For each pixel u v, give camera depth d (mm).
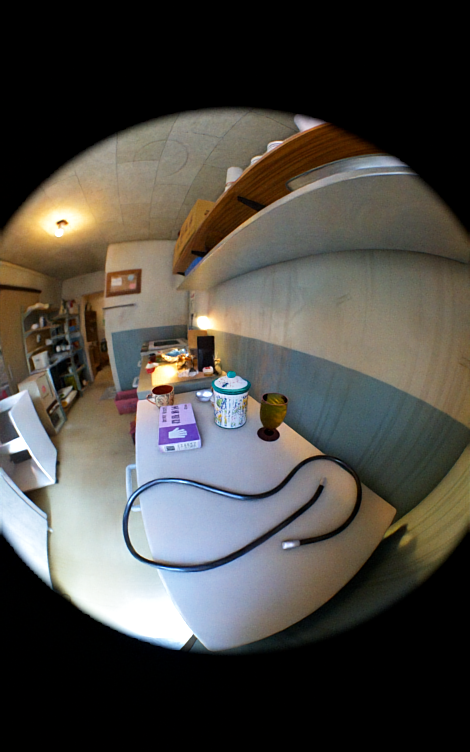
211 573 142
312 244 313
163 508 269
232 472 392
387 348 287
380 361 312
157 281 1770
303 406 595
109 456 1211
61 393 1593
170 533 214
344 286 352
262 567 155
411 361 230
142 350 1484
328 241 269
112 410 1961
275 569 147
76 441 1242
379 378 321
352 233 191
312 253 373
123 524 210
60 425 1327
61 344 1815
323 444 518
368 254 244
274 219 227
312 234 258
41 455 584
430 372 184
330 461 408
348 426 423
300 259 455
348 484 317
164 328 2079
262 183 207
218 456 445
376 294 275
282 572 138
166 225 1171
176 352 1349
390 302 246
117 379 1983
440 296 111
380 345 304
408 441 238
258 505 298
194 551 185
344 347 408
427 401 194
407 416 247
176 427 506
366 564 121
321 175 76
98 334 3689
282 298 590
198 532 228
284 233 285
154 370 1009
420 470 183
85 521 518
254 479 371
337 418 461
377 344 312
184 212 972
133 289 1652
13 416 346
